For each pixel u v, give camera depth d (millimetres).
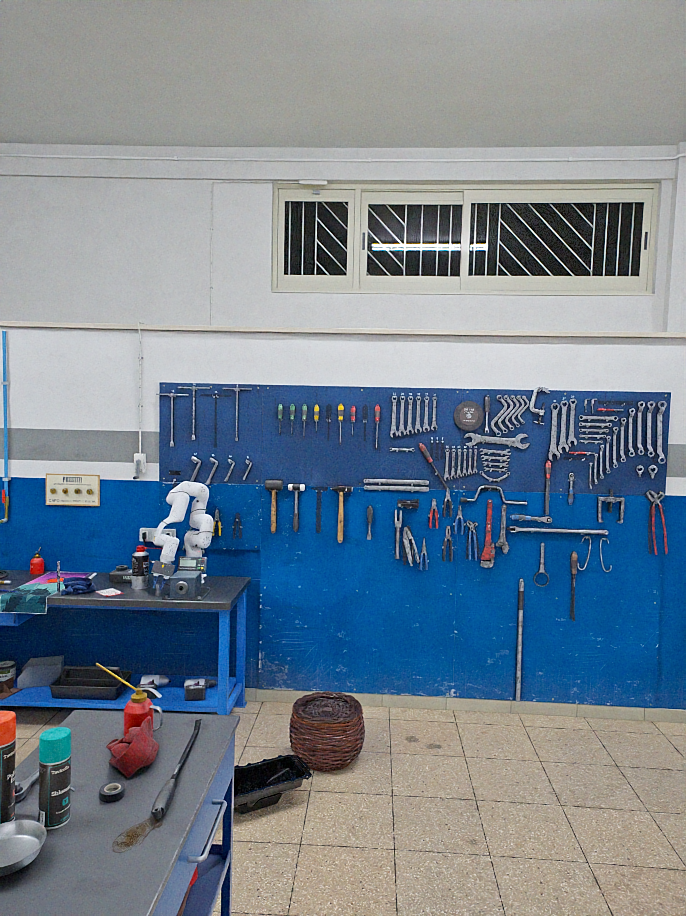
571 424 4058
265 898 2593
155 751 1778
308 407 4149
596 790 3388
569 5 3750
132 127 5454
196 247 5888
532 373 4084
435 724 4035
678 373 4041
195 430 4194
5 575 4121
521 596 4129
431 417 4114
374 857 2836
